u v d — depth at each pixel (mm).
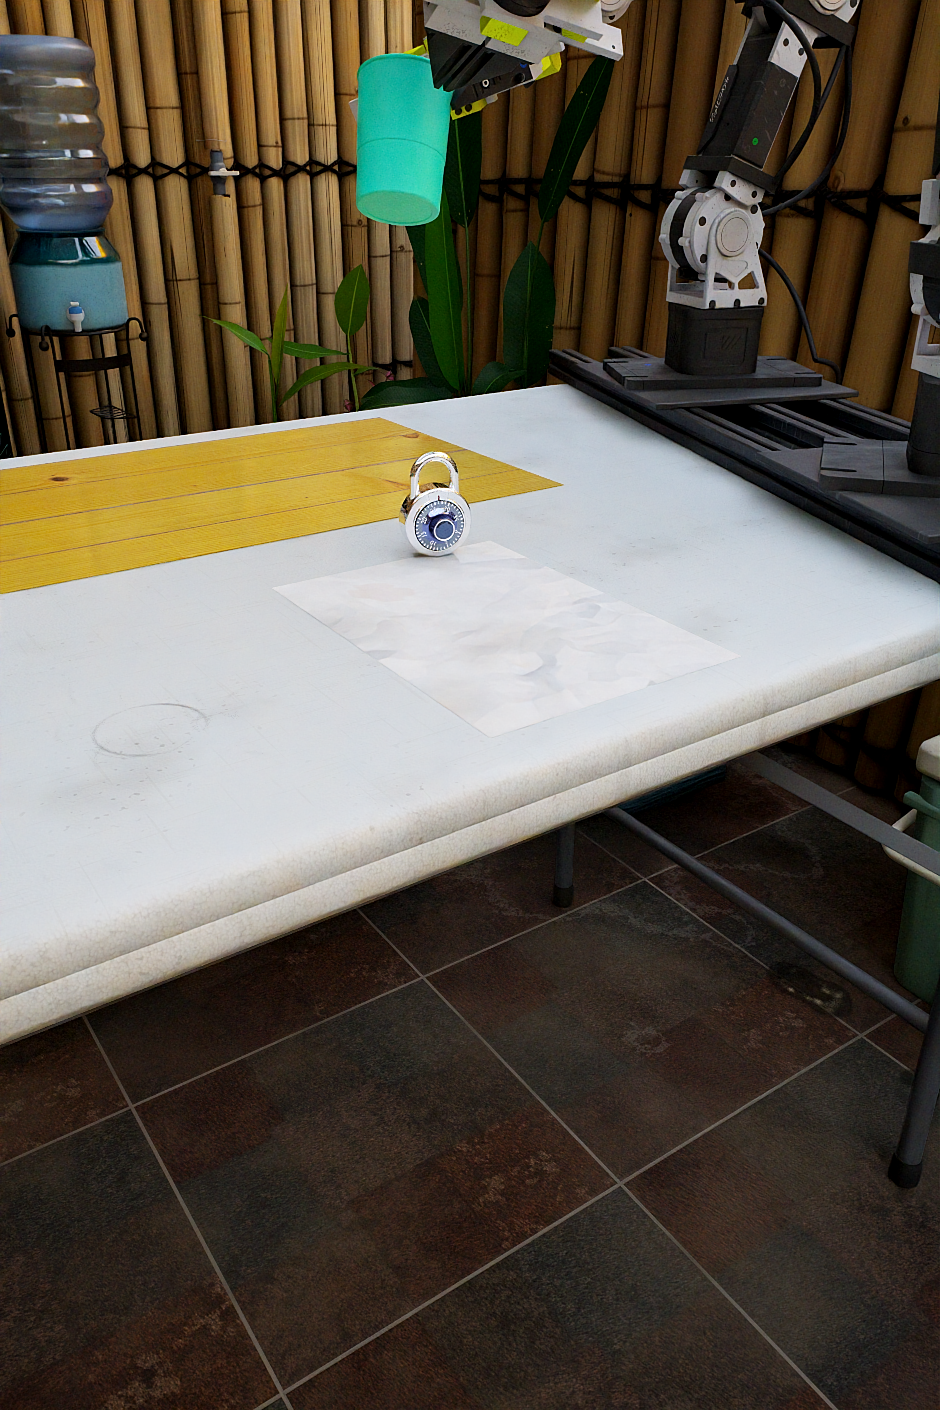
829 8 1056
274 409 2658
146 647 655
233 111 3304
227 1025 1419
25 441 3300
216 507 901
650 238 2037
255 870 463
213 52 3125
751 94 1079
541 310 2058
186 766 530
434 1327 1060
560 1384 1012
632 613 704
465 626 684
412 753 542
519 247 2333
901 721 1835
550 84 2127
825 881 1699
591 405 1260
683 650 653
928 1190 1201
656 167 1980
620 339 2135
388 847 498
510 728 565
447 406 1253
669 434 1113
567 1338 1051
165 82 3148
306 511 892
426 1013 1439
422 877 520
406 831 501
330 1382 1014
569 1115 1290
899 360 1689
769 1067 1358
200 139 3257
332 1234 1149
